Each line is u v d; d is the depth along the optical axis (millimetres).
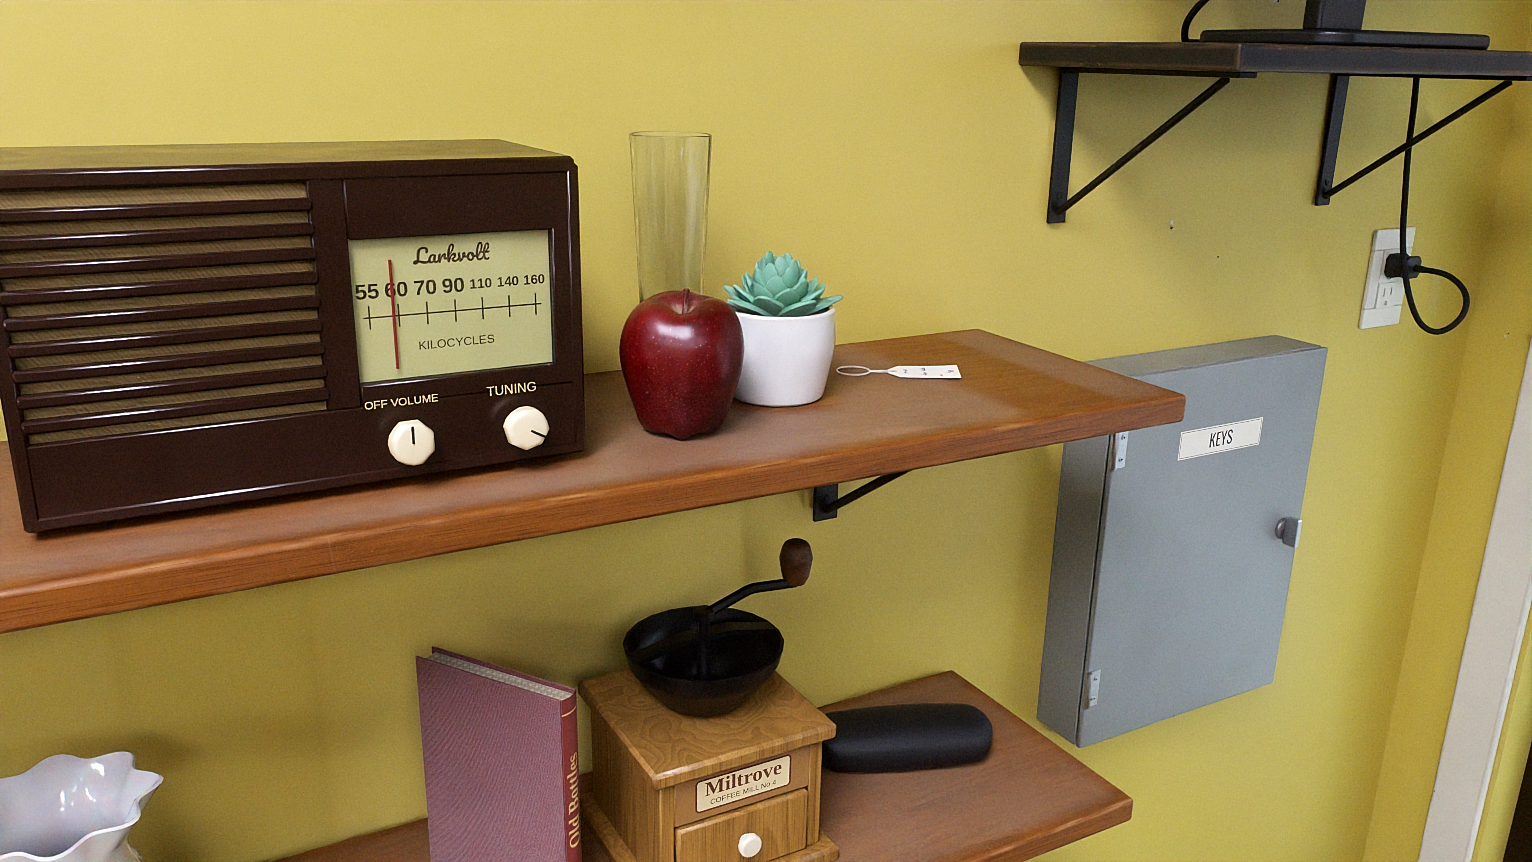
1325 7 1026
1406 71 940
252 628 857
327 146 693
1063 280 1146
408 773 949
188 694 847
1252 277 1277
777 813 877
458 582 925
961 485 1154
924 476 1128
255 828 899
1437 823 1614
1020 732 1087
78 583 550
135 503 602
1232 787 1524
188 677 844
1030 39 1050
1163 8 1114
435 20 805
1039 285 1133
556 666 988
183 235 578
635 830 878
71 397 573
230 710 865
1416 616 1616
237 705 866
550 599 968
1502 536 1486
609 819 928
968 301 1096
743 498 719
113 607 560
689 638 875
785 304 823
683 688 836
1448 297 1463
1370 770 1682
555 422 702
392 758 938
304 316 623
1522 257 1435
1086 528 1191
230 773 878
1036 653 1273
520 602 956
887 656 1168
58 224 558
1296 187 1273
